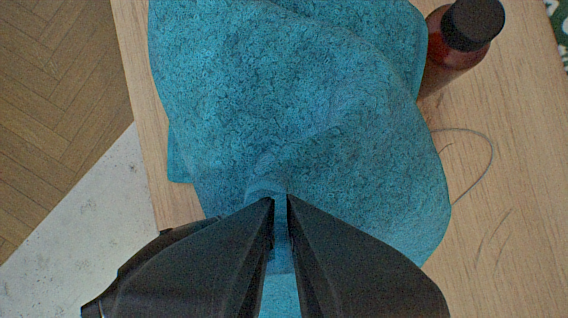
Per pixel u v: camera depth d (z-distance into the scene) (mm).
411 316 68
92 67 1097
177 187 344
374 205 171
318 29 187
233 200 204
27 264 515
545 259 335
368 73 174
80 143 1077
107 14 1111
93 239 517
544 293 332
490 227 338
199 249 90
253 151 194
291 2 208
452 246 337
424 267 335
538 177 341
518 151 343
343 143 156
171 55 198
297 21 189
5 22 1112
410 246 234
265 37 186
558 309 331
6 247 1053
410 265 81
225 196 205
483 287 333
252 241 96
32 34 1108
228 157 197
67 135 1080
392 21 208
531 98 348
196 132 201
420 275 77
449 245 337
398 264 82
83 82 1093
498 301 332
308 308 109
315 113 187
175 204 343
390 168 177
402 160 181
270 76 187
